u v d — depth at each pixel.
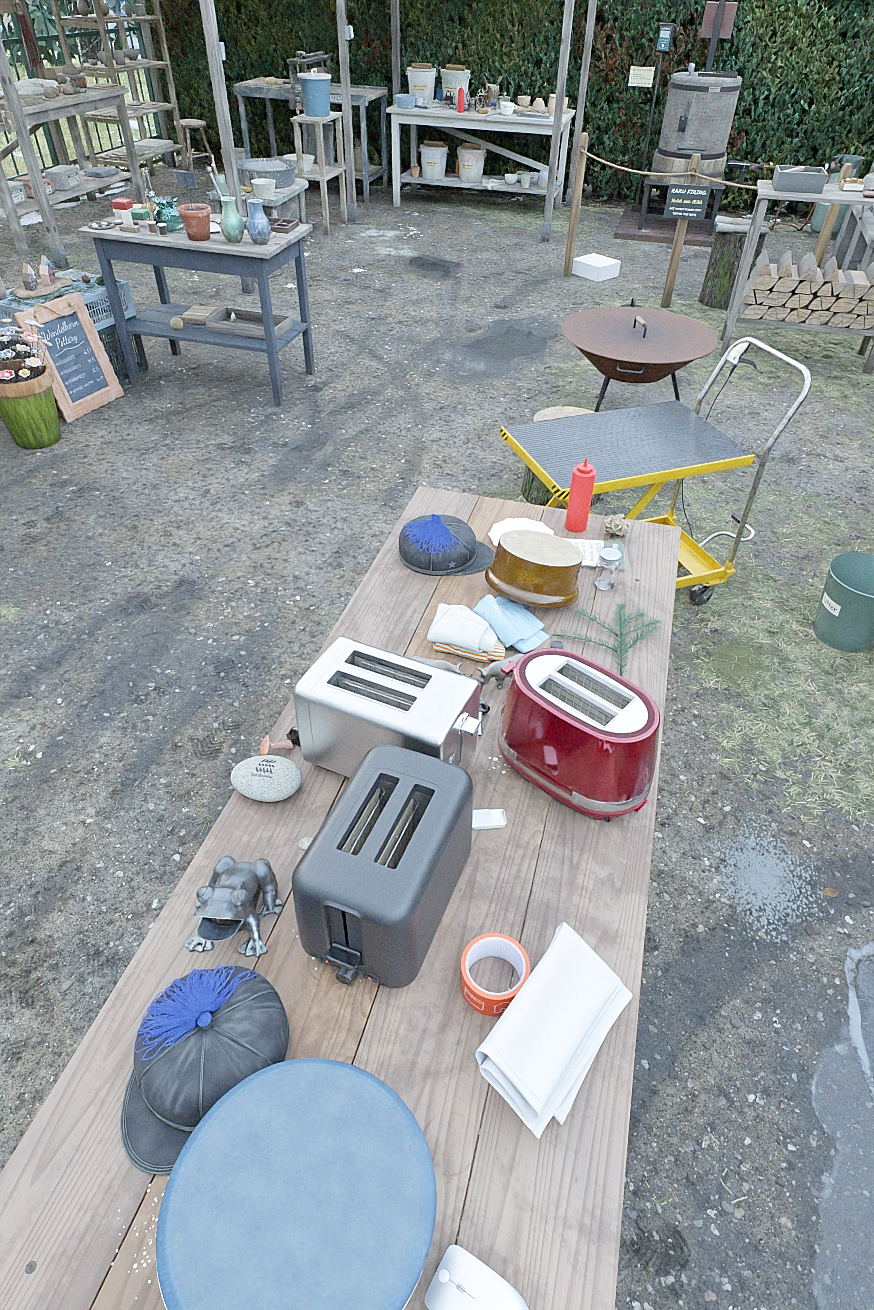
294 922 1.153
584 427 2.691
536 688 1.264
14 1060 1.724
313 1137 0.870
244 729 2.462
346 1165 0.853
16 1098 1.669
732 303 4.966
